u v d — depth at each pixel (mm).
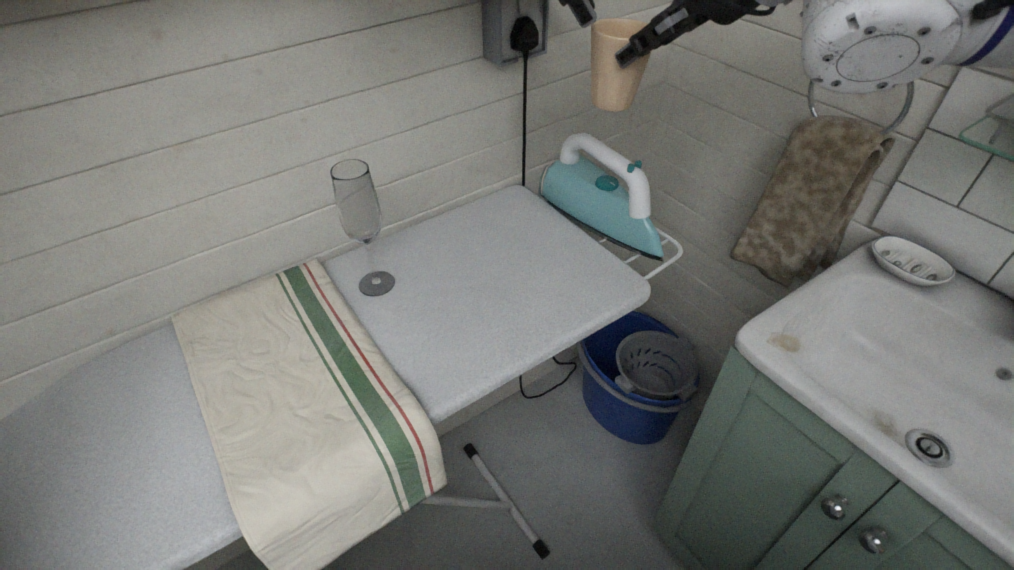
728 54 1143
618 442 1654
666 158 1405
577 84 1154
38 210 729
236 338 810
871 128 929
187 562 601
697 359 1629
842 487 804
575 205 1009
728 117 1204
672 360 1645
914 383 939
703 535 1198
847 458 775
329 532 683
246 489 632
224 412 718
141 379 765
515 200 1051
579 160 1043
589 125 1249
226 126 803
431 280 897
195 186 827
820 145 979
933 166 904
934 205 926
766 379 842
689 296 1545
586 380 1665
